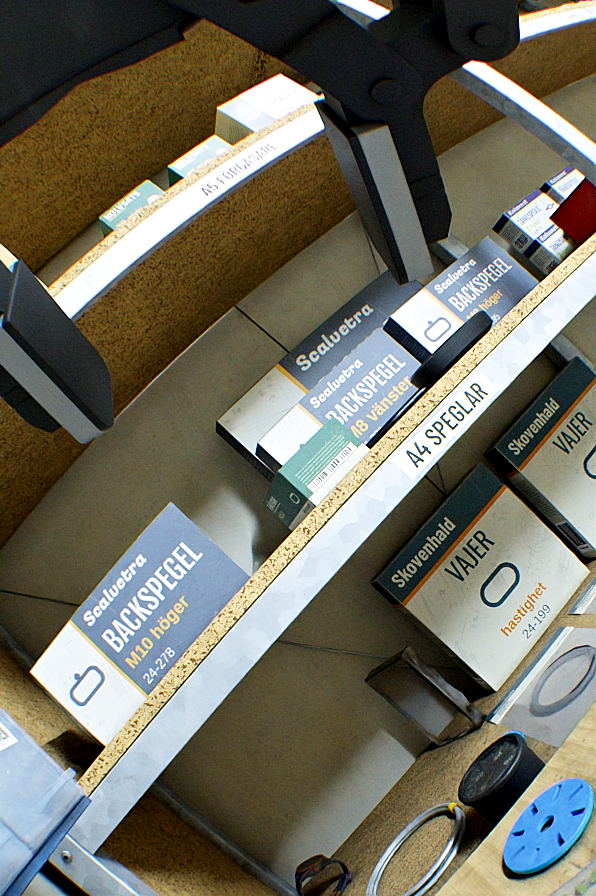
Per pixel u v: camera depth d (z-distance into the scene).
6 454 0.735
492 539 1.030
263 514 1.062
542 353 1.188
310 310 1.095
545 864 0.472
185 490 1.035
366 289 1.022
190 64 0.762
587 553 1.101
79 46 0.053
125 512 1.012
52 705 0.896
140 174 0.976
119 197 0.989
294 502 0.680
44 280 0.987
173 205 0.592
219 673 0.585
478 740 0.937
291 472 0.646
